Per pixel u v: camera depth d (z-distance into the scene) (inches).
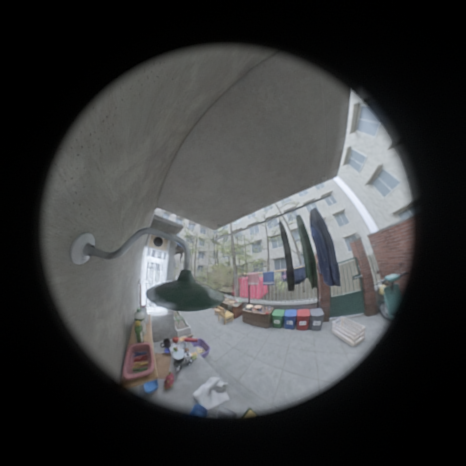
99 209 2.51
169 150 12.38
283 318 48.38
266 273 78.78
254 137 15.63
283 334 31.46
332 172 16.33
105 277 3.49
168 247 51.29
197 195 39.40
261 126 12.00
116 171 2.93
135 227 15.09
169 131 6.42
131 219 11.24
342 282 54.73
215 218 59.32
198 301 5.22
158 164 12.32
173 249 51.79
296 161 19.67
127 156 3.19
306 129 8.25
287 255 22.24
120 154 2.29
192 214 53.85
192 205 45.91
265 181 31.68
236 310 81.49
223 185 34.87
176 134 9.02
